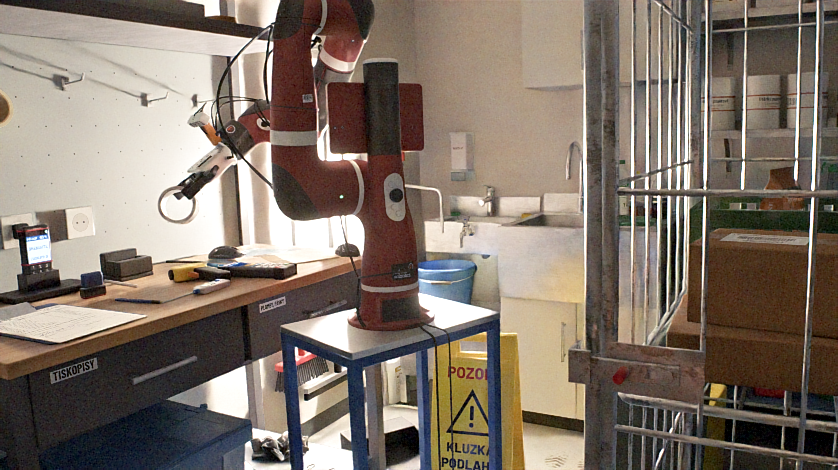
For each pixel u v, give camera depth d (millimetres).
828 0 2480
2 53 1655
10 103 1618
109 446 1682
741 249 801
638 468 2008
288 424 1643
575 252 2685
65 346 1228
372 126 1539
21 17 1477
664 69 2721
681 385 694
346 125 1535
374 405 2227
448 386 2293
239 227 2410
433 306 1746
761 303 795
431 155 3618
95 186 1907
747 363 779
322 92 1653
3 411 1178
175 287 1725
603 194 709
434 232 3341
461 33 3434
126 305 1541
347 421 3071
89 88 1875
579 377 731
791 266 770
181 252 2191
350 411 1418
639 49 2757
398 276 1557
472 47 3416
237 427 1788
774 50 2758
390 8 3345
